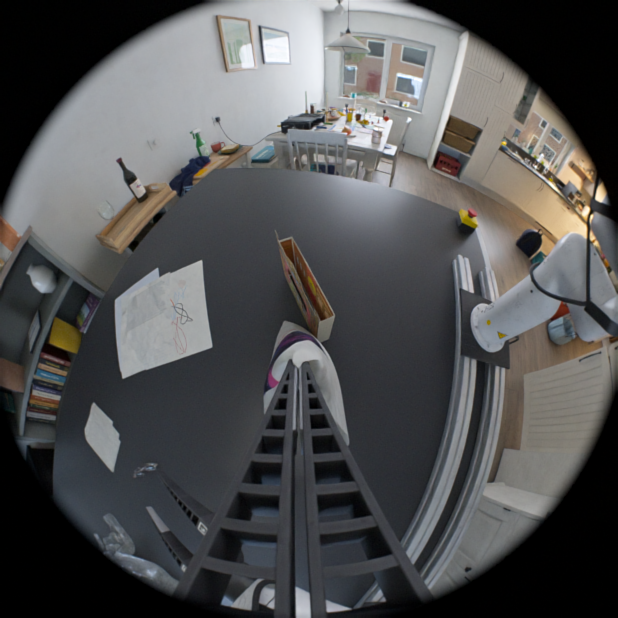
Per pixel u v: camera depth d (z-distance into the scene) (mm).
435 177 2257
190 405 350
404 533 202
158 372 381
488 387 317
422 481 260
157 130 674
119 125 445
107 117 352
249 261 511
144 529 177
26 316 304
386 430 321
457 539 143
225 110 1018
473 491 197
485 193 2163
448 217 595
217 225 592
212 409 349
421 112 1923
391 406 342
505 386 973
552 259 146
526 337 1118
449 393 340
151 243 587
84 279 526
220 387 370
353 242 529
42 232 324
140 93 411
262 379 377
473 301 385
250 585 62
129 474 252
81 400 323
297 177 708
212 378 378
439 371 364
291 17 597
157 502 230
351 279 474
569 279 117
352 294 456
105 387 353
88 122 278
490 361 317
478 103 1044
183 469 283
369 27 837
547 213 1514
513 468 564
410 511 229
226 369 387
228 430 330
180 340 416
